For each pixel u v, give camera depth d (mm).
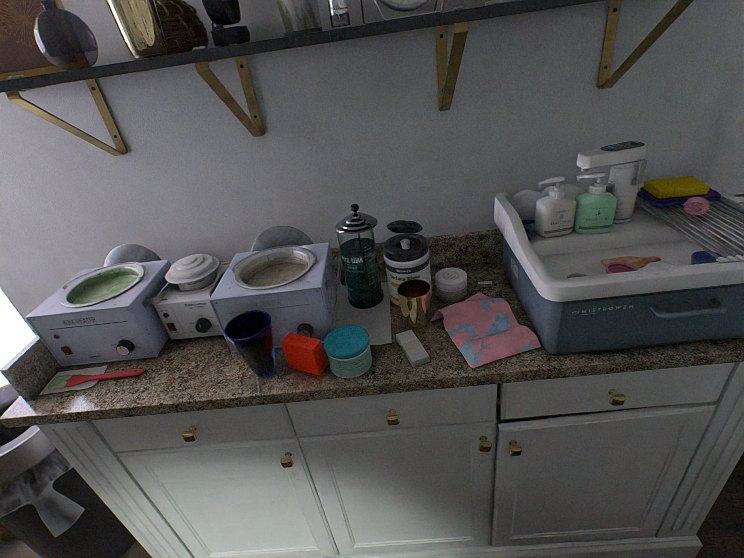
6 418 911
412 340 928
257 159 1111
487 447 953
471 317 964
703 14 933
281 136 1078
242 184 1149
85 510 1364
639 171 893
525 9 674
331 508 1151
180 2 818
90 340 991
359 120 1057
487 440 988
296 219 1206
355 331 901
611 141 1085
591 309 777
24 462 1178
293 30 763
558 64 987
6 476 1160
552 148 1095
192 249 1260
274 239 1159
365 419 944
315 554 1295
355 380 869
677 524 1192
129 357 1021
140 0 692
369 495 1130
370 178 1139
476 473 1061
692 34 954
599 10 929
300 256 1051
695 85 1012
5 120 1057
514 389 893
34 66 898
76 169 1126
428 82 1009
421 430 973
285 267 1075
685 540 1228
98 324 964
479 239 1152
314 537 1238
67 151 1100
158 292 1048
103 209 1189
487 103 1034
